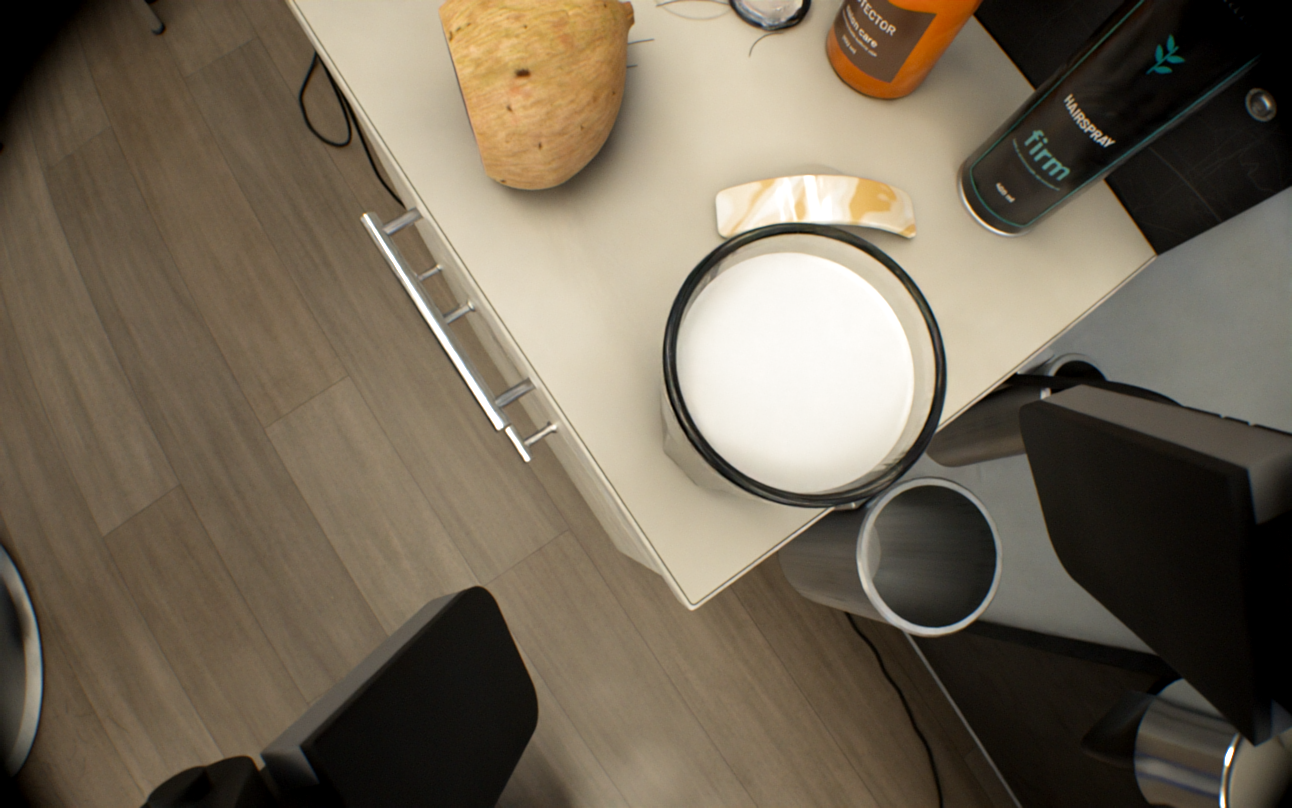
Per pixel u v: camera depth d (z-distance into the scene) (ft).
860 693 3.692
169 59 3.881
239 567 3.459
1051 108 0.809
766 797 3.550
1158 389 1.346
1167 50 0.620
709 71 1.042
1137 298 1.272
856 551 1.009
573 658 3.568
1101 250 1.068
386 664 0.212
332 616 3.473
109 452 3.472
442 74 0.995
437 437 3.682
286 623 3.441
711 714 3.594
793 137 1.037
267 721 3.347
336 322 3.725
